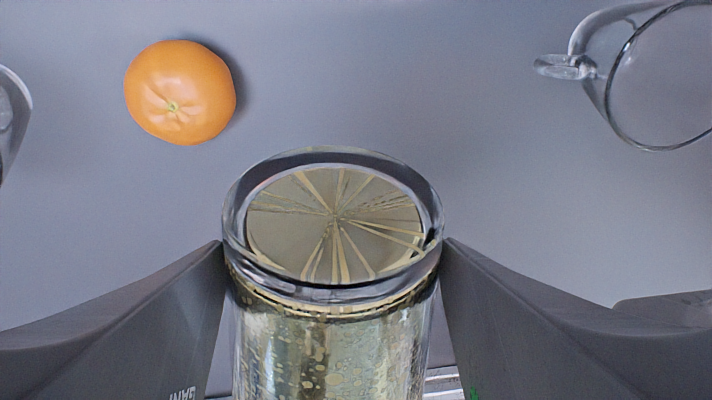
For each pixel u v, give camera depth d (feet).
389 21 1.114
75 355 0.218
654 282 1.576
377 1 1.092
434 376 1.605
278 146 1.220
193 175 1.229
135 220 1.267
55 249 1.279
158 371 0.305
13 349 0.179
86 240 1.277
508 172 1.329
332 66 1.146
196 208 1.272
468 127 1.256
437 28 1.134
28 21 1.030
